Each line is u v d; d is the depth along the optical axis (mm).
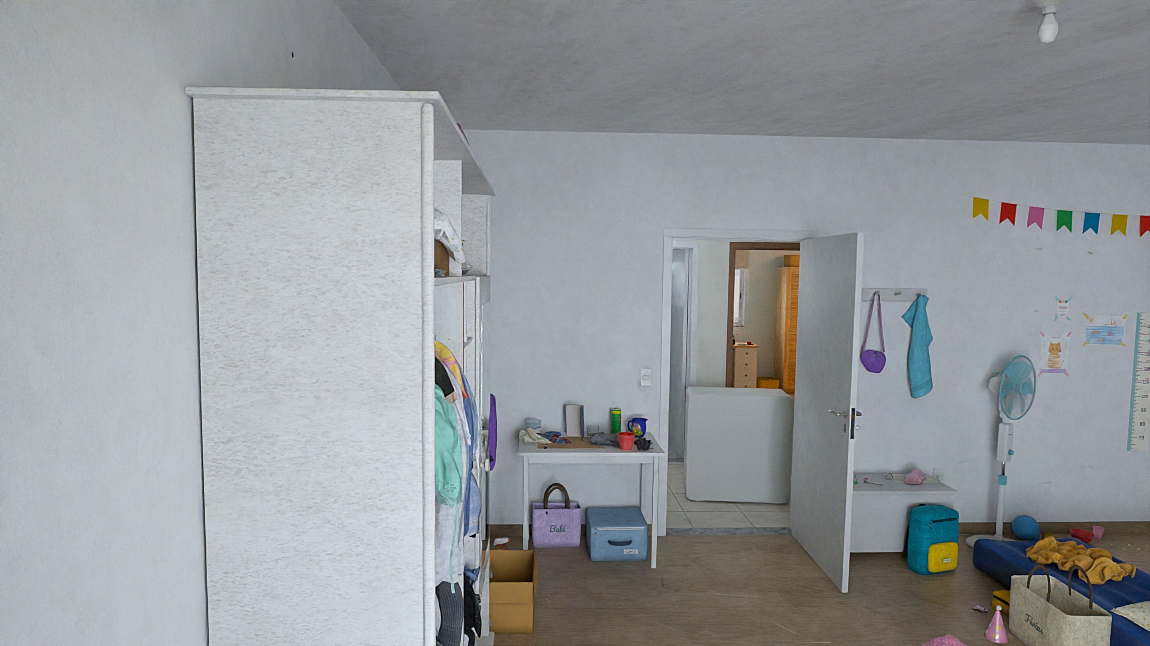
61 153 1078
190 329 1486
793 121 4364
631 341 4899
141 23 1290
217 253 1489
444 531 1853
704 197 4841
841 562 4133
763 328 11322
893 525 4609
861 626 3740
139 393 1297
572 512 4756
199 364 1527
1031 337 5009
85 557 1143
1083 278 4990
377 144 1485
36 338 1028
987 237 4940
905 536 4618
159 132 1357
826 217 4885
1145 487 5131
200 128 1468
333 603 1558
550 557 4606
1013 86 3484
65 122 1086
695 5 2490
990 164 4900
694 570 4429
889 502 4595
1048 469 5090
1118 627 3372
